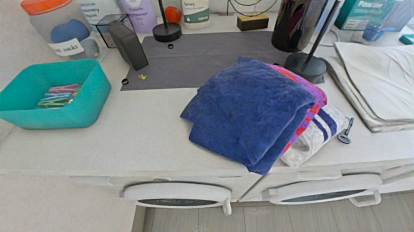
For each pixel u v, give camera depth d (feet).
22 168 0.889
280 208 3.250
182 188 1.565
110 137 0.996
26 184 1.162
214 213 3.264
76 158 0.918
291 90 0.707
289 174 1.474
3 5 1.014
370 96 1.021
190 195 1.581
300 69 1.170
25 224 1.123
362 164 0.858
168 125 1.031
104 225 2.054
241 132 0.788
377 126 0.929
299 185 1.713
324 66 1.183
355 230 2.904
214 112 0.907
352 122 0.955
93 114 1.033
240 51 1.488
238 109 0.825
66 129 1.047
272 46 1.522
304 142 0.808
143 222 3.194
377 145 0.877
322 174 1.244
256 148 0.718
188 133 0.989
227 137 0.826
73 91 1.229
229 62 1.393
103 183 1.287
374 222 2.946
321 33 1.003
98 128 1.041
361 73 1.126
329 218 3.072
